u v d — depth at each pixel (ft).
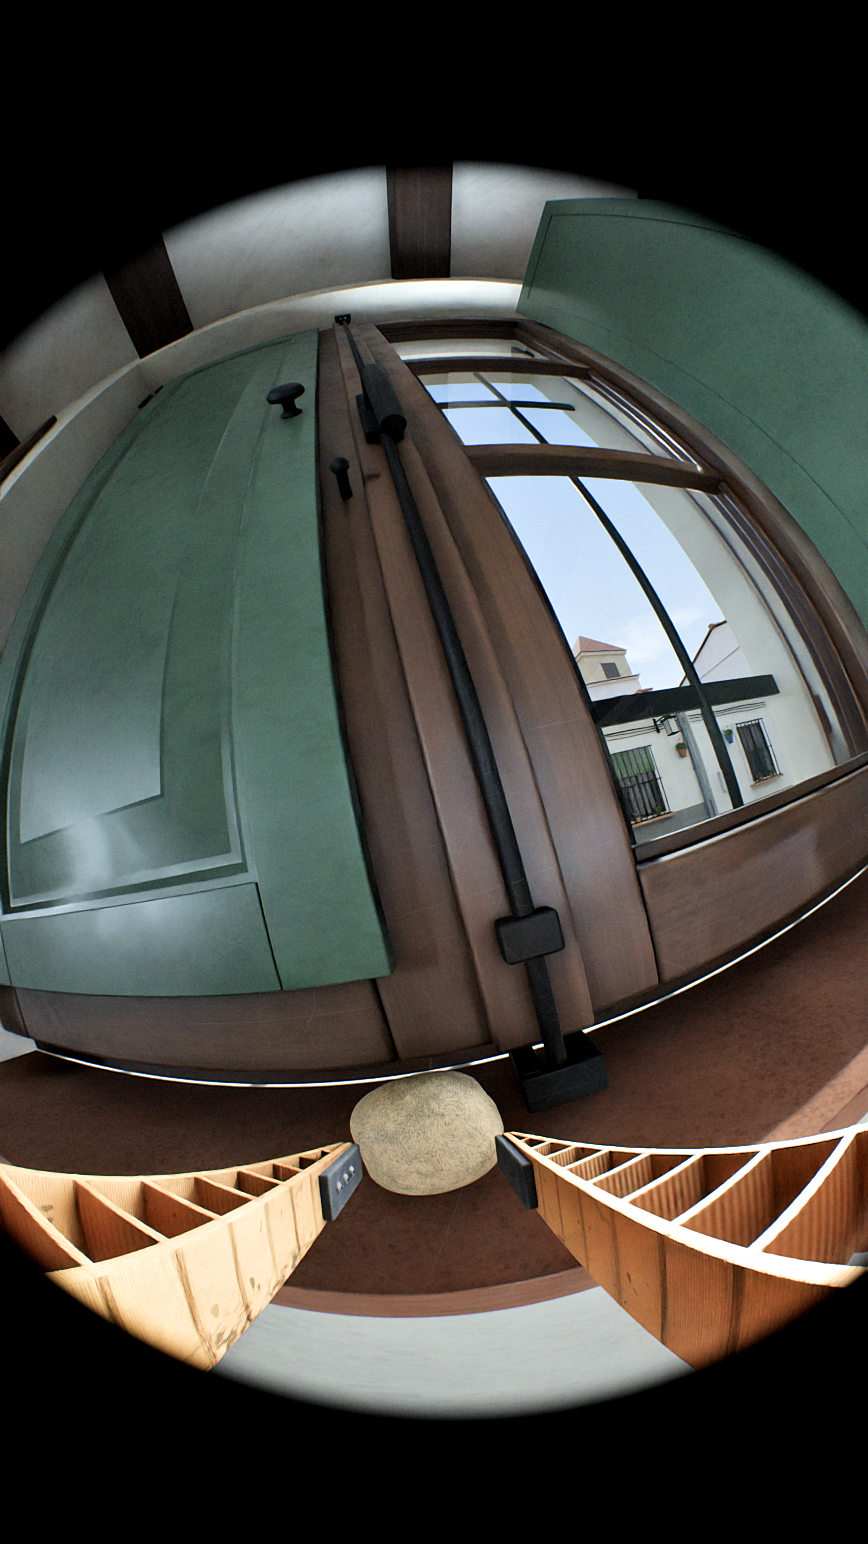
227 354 1.076
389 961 0.421
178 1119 0.384
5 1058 0.354
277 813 0.450
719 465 0.792
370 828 0.503
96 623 0.522
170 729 0.480
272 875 0.434
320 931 0.423
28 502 0.550
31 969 0.374
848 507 0.437
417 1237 0.193
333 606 0.574
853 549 0.488
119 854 0.449
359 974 0.413
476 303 1.114
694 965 0.469
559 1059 0.376
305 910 0.427
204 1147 0.322
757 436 0.571
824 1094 0.182
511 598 0.581
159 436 0.719
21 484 0.466
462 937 0.476
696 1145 0.224
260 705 0.479
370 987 0.462
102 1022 0.417
